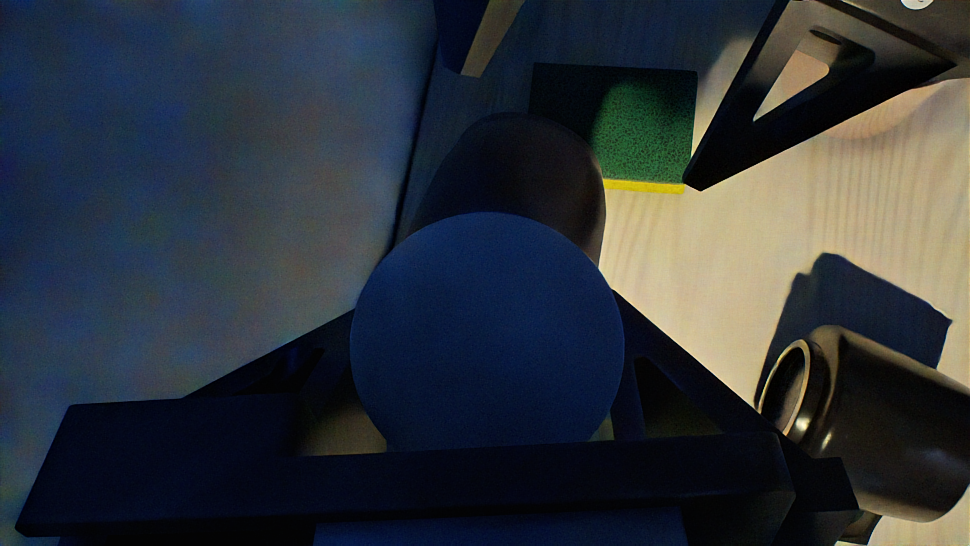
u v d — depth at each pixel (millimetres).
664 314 427
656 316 427
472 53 148
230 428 83
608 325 99
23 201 175
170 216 235
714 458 74
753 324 417
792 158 427
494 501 73
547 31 464
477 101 465
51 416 197
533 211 172
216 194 259
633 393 111
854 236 415
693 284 426
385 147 422
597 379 99
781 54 117
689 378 111
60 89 180
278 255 315
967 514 384
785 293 417
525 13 468
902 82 112
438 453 78
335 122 348
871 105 116
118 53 198
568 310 99
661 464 74
